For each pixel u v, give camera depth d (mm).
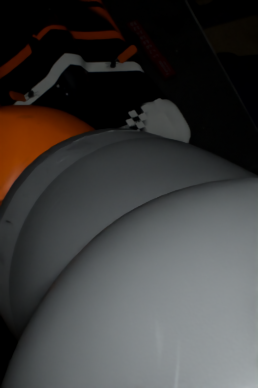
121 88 987
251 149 1106
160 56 1135
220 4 1611
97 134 443
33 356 219
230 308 192
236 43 2107
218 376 184
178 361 188
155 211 229
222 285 196
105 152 403
